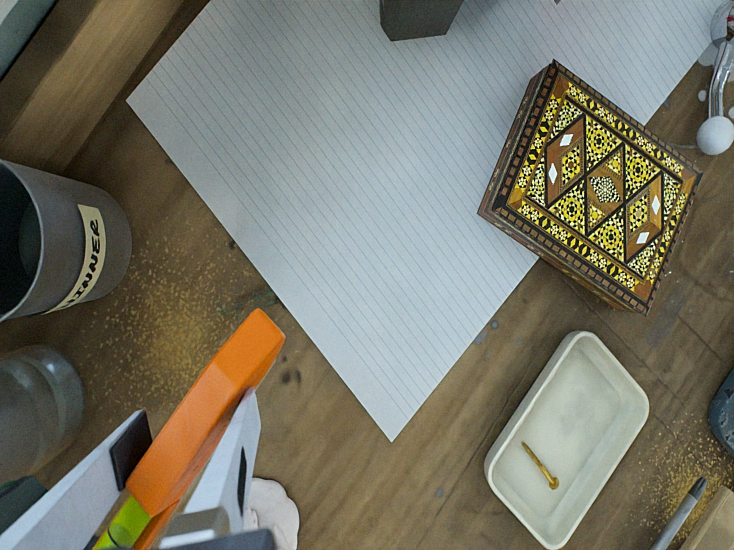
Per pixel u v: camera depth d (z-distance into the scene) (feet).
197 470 0.749
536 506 1.201
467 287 1.171
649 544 1.251
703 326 1.243
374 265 1.146
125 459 0.673
